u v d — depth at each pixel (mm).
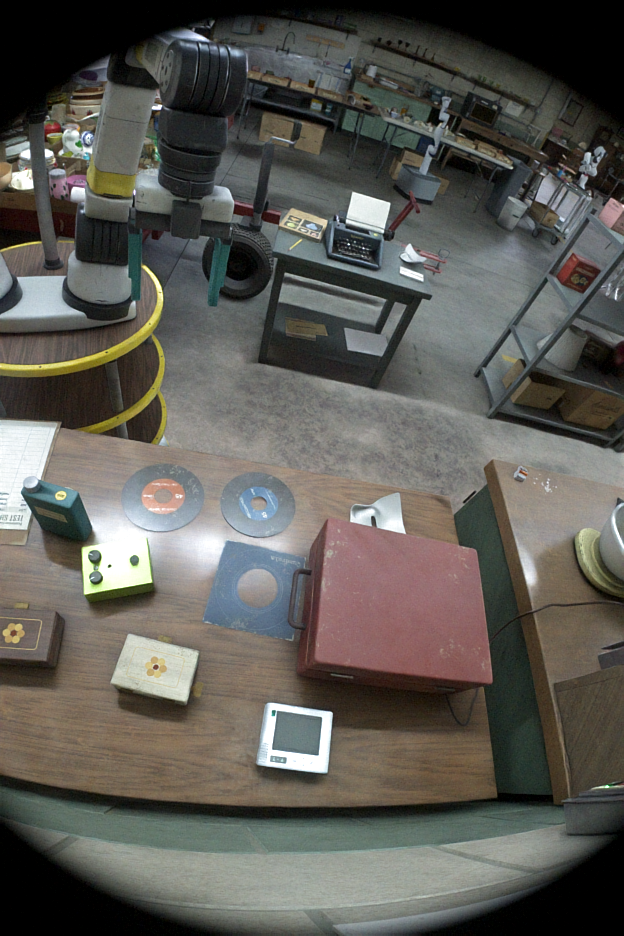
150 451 944
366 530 799
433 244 4157
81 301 873
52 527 755
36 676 632
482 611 763
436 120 6249
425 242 4127
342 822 619
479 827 529
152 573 788
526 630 811
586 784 590
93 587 696
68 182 1457
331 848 430
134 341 945
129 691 619
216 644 746
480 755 746
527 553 886
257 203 2201
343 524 792
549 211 5607
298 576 809
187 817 580
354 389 2444
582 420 2704
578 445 2759
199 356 2257
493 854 363
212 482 941
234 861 352
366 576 742
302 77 5367
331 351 2334
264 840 461
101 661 676
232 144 4527
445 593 764
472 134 6399
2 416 973
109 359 911
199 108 359
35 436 879
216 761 638
